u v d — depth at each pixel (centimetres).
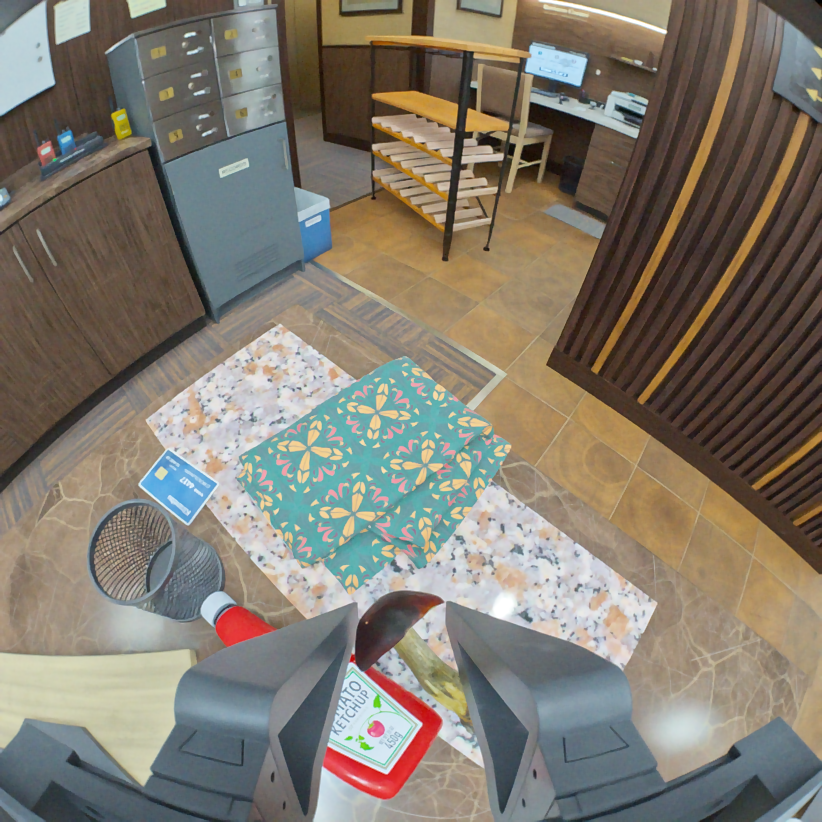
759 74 41.8
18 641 24.1
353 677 23.8
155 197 105.5
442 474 37.1
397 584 32.2
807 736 58.8
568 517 36.2
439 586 32.2
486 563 33.5
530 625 30.2
